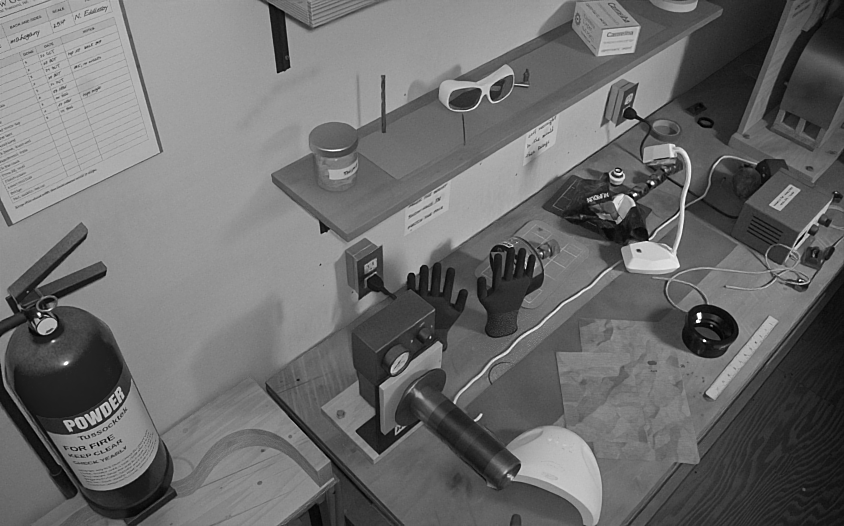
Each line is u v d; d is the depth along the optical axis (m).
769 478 2.324
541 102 1.351
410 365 1.220
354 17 1.128
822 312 2.836
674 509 2.244
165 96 0.960
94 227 0.991
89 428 0.956
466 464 1.361
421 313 1.195
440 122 1.293
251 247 1.248
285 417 1.358
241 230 1.207
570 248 1.768
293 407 1.438
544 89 1.379
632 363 1.532
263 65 1.052
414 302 1.211
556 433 1.318
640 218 1.756
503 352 1.548
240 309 1.317
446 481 1.336
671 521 2.216
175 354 1.254
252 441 1.370
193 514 1.283
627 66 1.461
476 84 1.288
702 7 1.656
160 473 1.141
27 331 0.905
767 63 1.909
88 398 0.922
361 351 1.176
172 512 1.284
